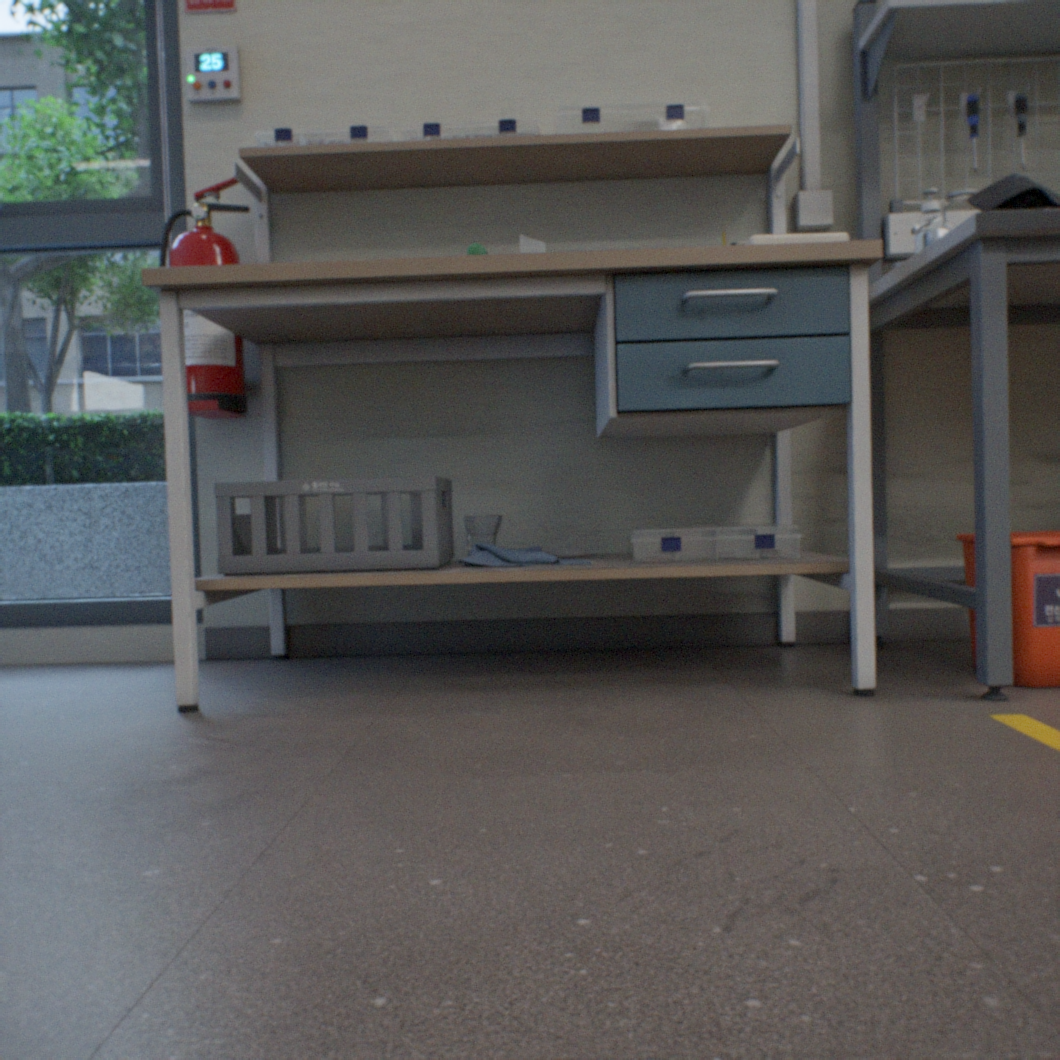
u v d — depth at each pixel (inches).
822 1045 22.67
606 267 59.84
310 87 83.53
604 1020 24.05
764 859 34.39
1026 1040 22.62
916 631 83.02
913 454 82.91
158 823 40.44
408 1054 22.82
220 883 33.69
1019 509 82.78
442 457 84.17
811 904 30.49
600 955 27.50
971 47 79.19
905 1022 23.55
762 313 60.68
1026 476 82.68
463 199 83.42
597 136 73.97
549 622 83.97
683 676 70.26
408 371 84.03
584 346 82.12
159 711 63.44
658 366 60.98
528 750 50.55
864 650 61.25
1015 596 62.25
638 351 60.99
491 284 61.46
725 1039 23.04
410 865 34.84
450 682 70.68
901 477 83.01
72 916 31.29
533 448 83.90
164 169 82.06
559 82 82.86
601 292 61.33
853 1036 23.01
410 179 81.10
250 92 83.70
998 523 58.42
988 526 58.44
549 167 79.22
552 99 82.92
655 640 83.74
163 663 83.83
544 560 69.70
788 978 25.86
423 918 30.33
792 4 82.06
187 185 84.12
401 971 26.91
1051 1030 23.01
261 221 82.44
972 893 30.95
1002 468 58.31
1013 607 62.44
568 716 58.29
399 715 60.00
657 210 82.94
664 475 83.63
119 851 37.21
